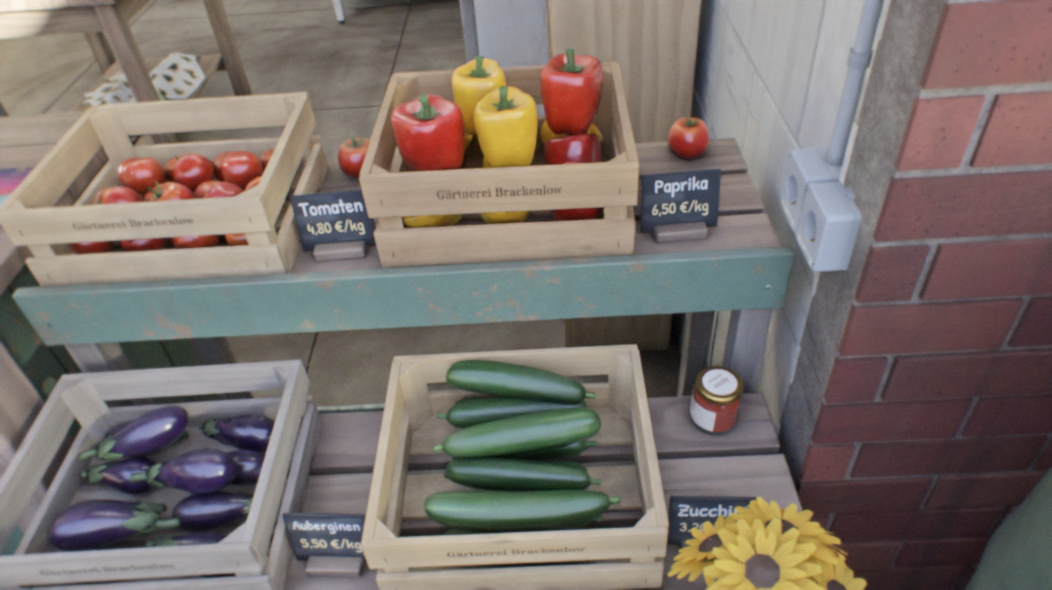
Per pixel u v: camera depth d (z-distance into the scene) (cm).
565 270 95.8
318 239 103.0
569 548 83.0
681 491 99.9
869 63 78.4
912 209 73.1
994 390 90.7
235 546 83.1
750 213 106.9
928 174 71.1
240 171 108.2
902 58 68.5
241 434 104.0
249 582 87.8
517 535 82.0
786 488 99.2
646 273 96.3
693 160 116.8
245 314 100.3
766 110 120.4
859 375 88.7
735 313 107.3
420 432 109.0
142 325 101.4
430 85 112.6
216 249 97.6
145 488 100.4
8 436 98.0
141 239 100.6
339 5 413.1
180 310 99.7
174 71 319.6
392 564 84.9
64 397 103.2
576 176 90.2
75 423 131.1
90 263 98.5
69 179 106.8
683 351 152.0
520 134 93.6
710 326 143.4
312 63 381.9
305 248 103.7
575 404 100.1
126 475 99.7
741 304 100.1
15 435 99.3
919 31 65.2
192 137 330.1
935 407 93.0
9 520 91.6
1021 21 60.8
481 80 99.9
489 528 85.7
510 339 222.9
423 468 106.8
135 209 92.9
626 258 95.8
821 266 83.5
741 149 137.5
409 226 97.7
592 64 100.6
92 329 101.8
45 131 146.3
